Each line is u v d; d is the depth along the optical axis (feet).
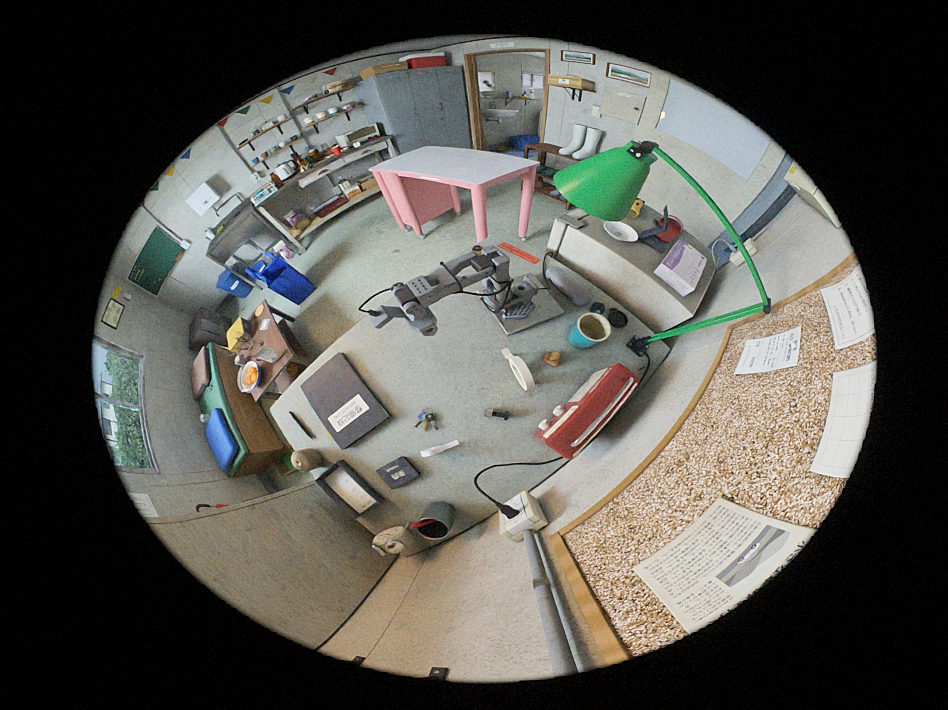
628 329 1.877
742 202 1.562
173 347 2.663
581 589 0.335
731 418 0.570
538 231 5.145
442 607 0.493
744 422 0.484
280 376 3.982
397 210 4.432
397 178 3.084
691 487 0.487
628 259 1.642
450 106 3.013
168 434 1.433
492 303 1.578
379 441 1.715
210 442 2.441
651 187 3.128
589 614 0.190
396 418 1.764
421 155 2.954
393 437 1.721
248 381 2.949
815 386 0.194
